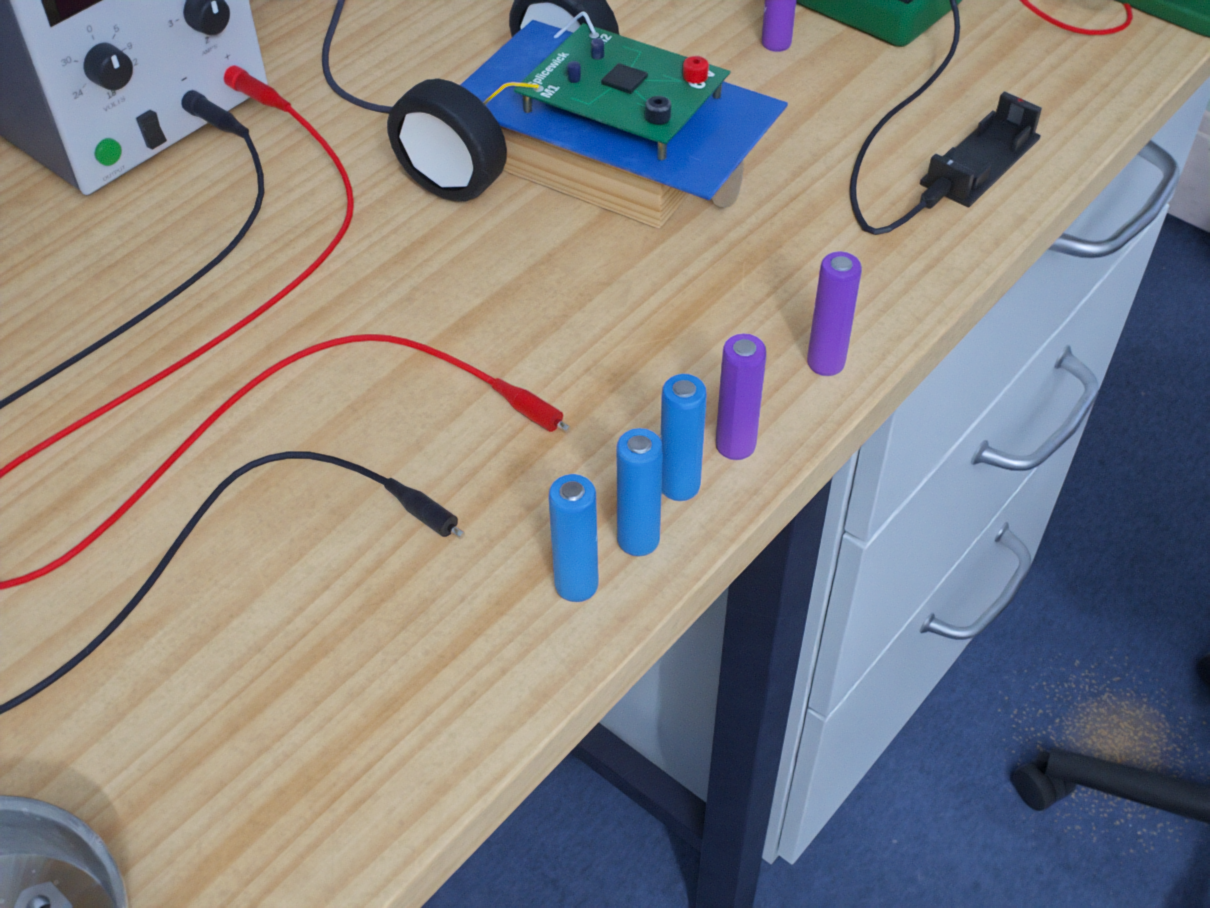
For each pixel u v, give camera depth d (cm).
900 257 71.2
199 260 71.4
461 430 63.7
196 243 72.2
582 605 57.5
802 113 79.1
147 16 70.4
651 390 65.3
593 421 64.0
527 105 70.9
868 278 70.2
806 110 79.3
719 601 105.7
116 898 45.3
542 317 68.5
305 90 80.9
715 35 84.3
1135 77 81.4
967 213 73.4
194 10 71.4
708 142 69.7
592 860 133.9
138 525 60.3
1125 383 174.2
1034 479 125.1
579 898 131.5
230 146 77.6
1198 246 190.9
